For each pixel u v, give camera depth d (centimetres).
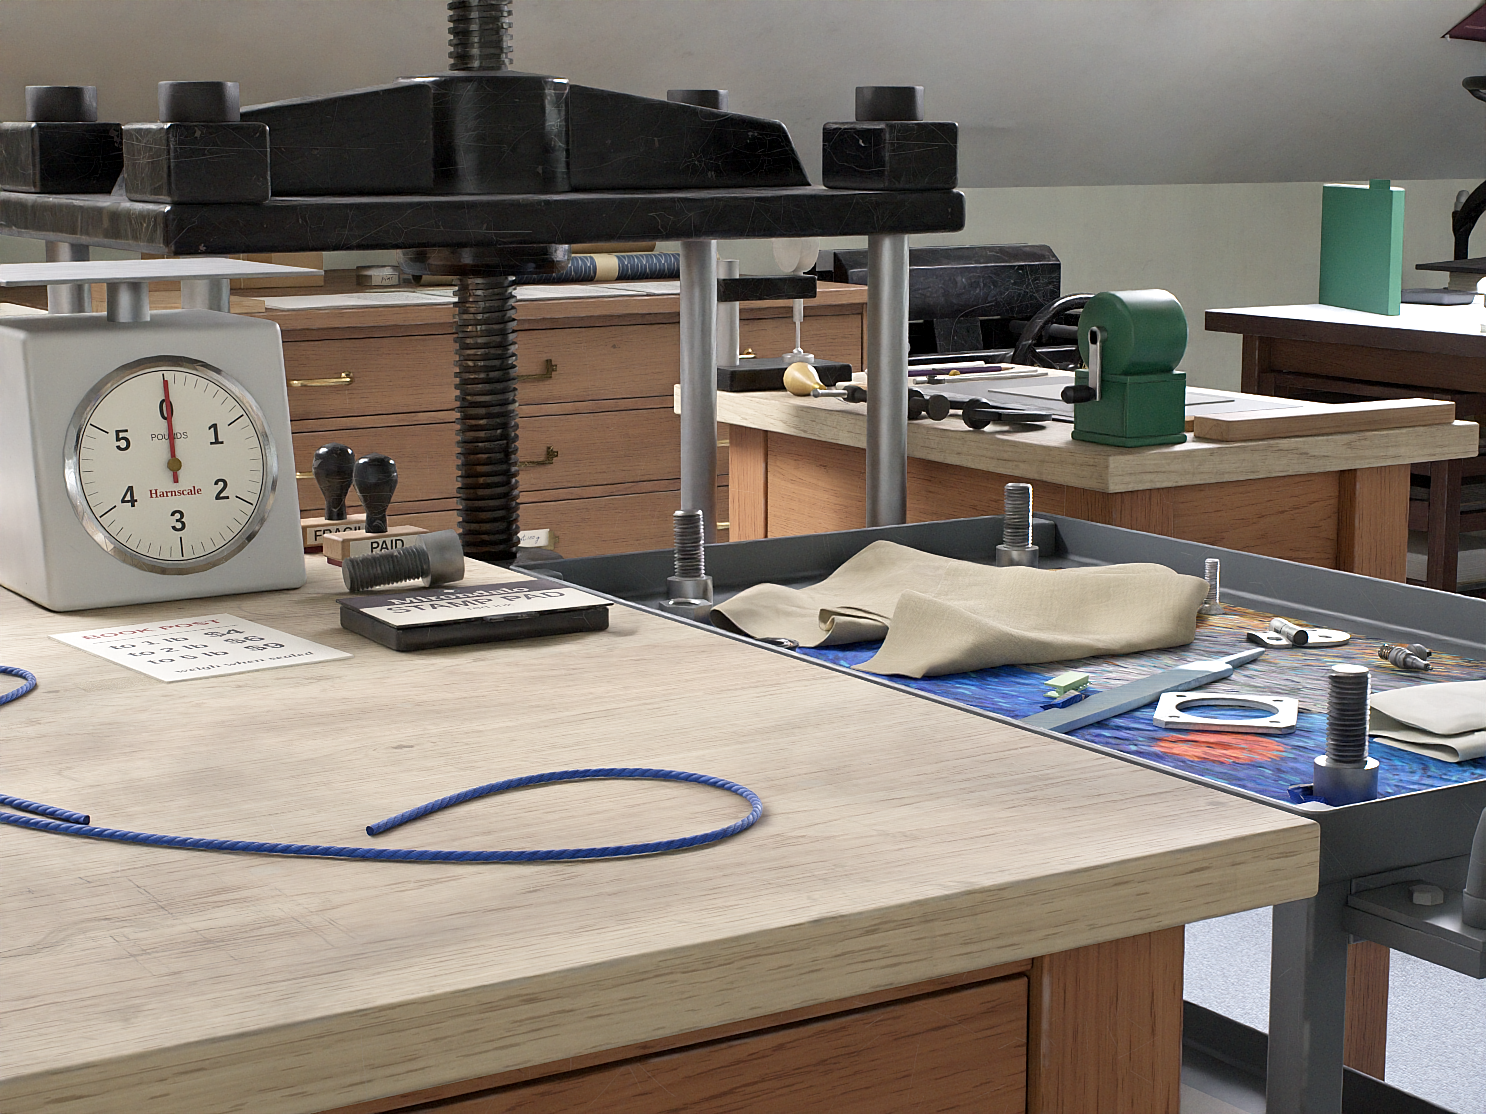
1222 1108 175.0
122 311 147.1
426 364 373.4
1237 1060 183.7
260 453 147.0
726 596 179.2
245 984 80.7
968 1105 97.3
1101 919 93.9
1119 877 94.1
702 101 236.1
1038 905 92.2
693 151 217.6
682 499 243.8
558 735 113.2
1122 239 559.1
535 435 384.4
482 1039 80.8
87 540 141.8
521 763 108.3
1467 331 400.1
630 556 178.9
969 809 101.0
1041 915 92.3
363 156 201.8
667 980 84.2
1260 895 98.0
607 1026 83.2
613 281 426.2
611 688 122.5
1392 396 419.3
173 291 377.9
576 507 389.8
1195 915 96.4
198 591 145.0
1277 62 525.6
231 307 356.9
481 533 214.0
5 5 381.1
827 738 112.6
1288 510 226.2
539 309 380.3
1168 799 102.5
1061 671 154.5
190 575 144.8
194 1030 76.6
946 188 212.5
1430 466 413.5
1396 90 555.3
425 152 204.6
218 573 145.6
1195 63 515.0
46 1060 74.2
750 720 116.0
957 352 438.3
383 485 155.7
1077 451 209.9
